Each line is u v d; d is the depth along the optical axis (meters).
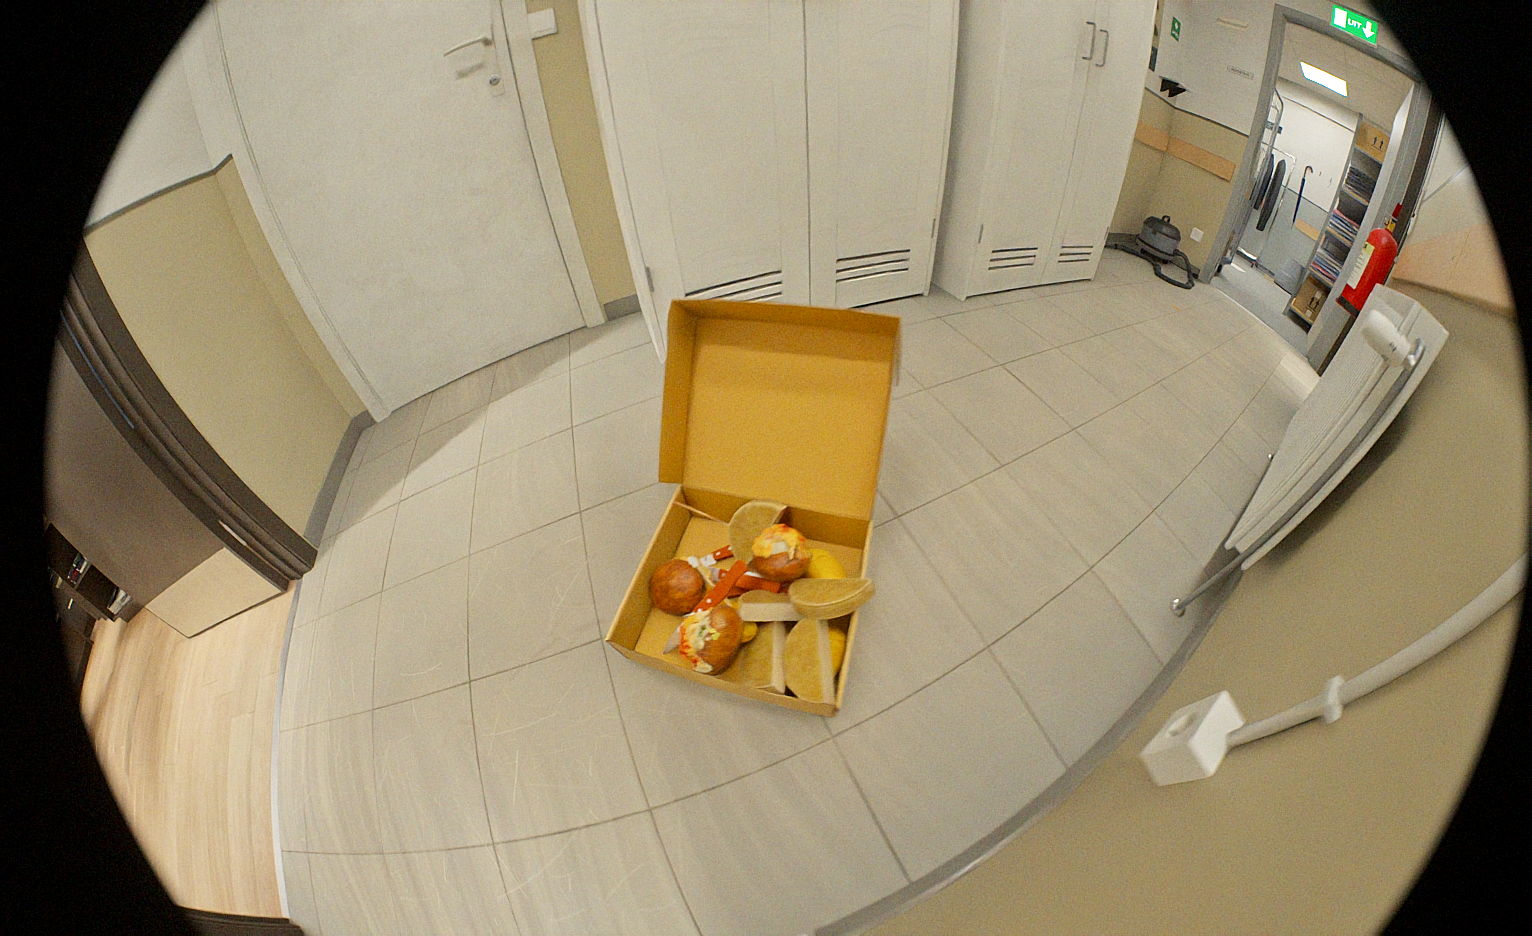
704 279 1.063
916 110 0.895
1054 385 1.077
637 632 0.661
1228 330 1.456
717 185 0.888
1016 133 0.956
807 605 0.577
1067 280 1.570
